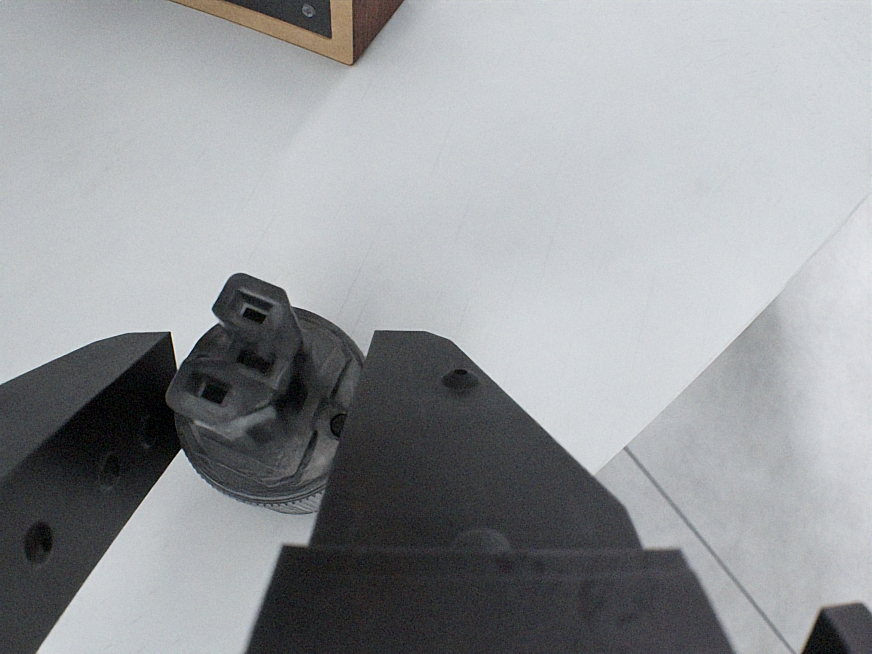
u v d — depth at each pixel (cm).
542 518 6.2
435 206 19.5
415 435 7.9
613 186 20.6
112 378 9.6
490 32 22.5
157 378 11.2
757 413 99.4
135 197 18.5
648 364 18.4
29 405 8.6
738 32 24.5
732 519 92.6
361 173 19.6
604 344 18.5
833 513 94.6
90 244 17.8
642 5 24.2
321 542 5.8
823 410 101.0
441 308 18.3
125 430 9.9
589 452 17.3
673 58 23.2
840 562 91.7
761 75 23.6
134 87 20.0
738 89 23.1
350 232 18.9
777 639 86.5
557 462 7.3
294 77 20.8
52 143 18.9
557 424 17.5
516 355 18.0
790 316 106.8
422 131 20.5
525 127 21.0
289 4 19.6
